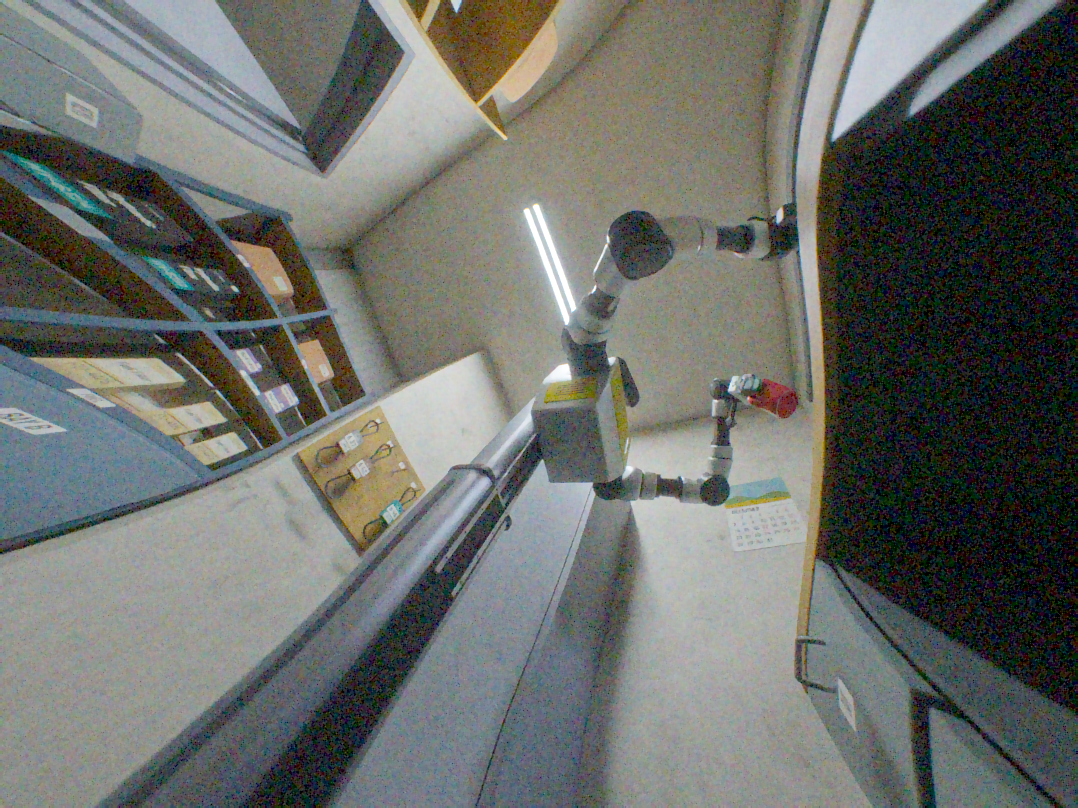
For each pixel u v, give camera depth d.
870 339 0.299
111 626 0.697
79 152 1.293
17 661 0.651
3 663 0.646
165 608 0.736
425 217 2.090
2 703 0.647
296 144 1.404
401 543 0.412
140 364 1.141
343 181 1.592
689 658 0.793
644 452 2.061
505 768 0.437
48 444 0.978
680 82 1.351
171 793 0.211
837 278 0.284
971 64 0.191
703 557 1.131
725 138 1.387
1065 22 0.214
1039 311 0.267
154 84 1.128
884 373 0.309
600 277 0.548
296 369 1.674
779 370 1.858
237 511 0.848
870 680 0.362
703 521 1.307
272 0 1.795
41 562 0.663
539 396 0.767
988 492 0.338
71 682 0.676
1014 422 0.304
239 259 1.406
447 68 0.980
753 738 0.599
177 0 1.225
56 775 0.677
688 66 1.326
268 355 1.716
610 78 1.416
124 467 1.037
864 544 0.411
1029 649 0.307
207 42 1.241
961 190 0.245
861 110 0.218
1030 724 0.276
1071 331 0.270
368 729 0.283
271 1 1.798
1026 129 0.234
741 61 1.283
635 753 0.636
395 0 1.046
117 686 0.702
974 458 0.325
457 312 2.397
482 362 2.411
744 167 1.416
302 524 1.017
